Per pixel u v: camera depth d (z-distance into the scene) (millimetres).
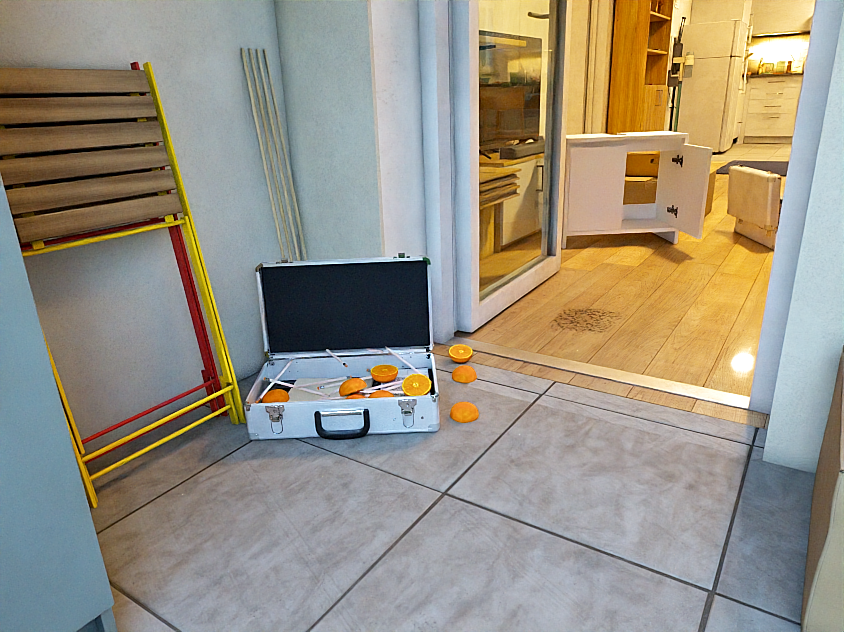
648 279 2580
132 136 1269
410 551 1083
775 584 982
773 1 8028
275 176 1693
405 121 1708
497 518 1160
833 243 1115
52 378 755
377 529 1140
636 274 2656
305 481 1292
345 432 1431
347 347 1682
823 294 1148
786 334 1204
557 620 929
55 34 1219
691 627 909
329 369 1668
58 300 1307
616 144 2996
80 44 1262
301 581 1023
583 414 1519
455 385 1700
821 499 943
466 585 1003
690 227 2914
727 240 3185
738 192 3172
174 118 1465
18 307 709
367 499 1227
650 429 1441
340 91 1626
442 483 1268
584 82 5284
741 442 1378
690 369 1739
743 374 1697
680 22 7080
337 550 1090
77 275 1332
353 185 1698
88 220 1196
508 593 983
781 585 979
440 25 1680
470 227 1918
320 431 1427
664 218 3239
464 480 1276
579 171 2997
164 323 1532
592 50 5151
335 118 1662
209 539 1130
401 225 1772
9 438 724
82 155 1187
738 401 1542
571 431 1444
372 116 1593
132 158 1269
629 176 3671
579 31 5148
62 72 1157
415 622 935
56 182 1196
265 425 1435
